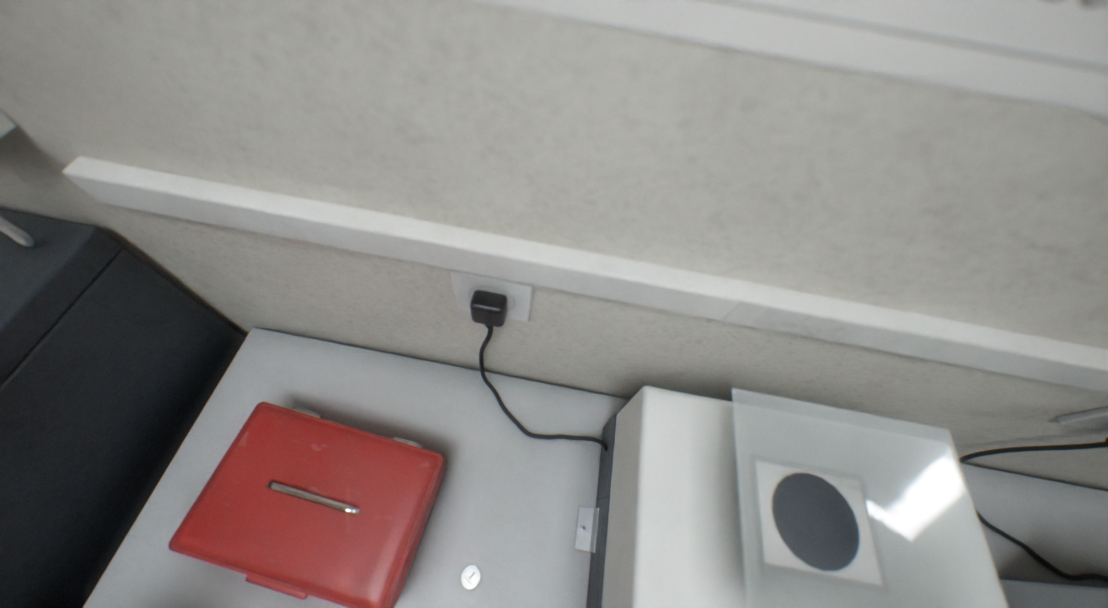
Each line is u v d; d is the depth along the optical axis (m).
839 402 0.550
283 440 0.500
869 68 0.201
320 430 0.509
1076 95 0.196
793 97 0.220
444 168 0.307
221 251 0.478
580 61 0.223
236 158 0.336
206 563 0.498
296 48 0.244
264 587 0.443
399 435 0.591
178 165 0.356
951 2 0.174
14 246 0.429
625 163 0.275
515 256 0.352
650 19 0.198
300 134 0.302
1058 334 0.352
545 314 0.477
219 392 0.600
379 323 0.583
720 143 0.251
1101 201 0.241
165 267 0.542
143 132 0.328
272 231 0.380
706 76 0.218
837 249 0.310
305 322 0.629
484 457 0.586
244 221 0.373
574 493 0.572
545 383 0.650
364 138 0.295
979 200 0.254
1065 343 0.355
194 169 0.357
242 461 0.485
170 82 0.281
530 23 0.210
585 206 0.316
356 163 0.318
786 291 0.357
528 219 0.340
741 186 0.275
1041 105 0.203
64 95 0.308
